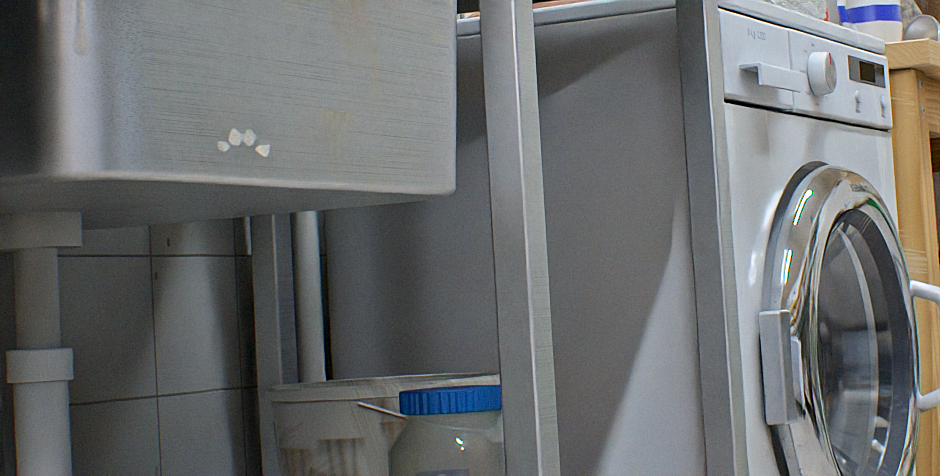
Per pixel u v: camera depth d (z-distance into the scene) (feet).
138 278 6.559
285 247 7.049
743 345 6.528
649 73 6.682
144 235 6.612
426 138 4.813
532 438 4.969
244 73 4.138
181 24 3.949
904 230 8.442
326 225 7.235
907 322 7.799
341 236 7.202
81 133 3.738
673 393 6.561
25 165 3.752
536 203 5.079
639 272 6.648
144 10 3.843
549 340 5.066
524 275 5.011
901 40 8.747
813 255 6.821
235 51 4.113
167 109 3.891
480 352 6.905
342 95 4.480
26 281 4.657
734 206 6.581
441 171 4.870
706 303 6.222
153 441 6.536
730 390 6.166
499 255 5.048
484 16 5.116
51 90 3.738
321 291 7.556
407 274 7.062
